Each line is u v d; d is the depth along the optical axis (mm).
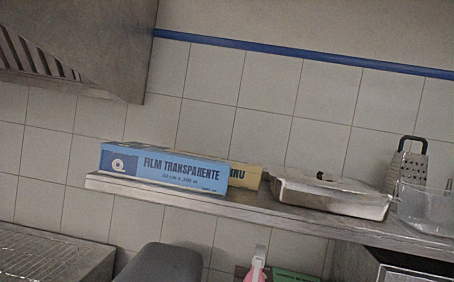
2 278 735
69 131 1064
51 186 1084
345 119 960
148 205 1048
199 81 1003
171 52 1008
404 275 619
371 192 688
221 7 984
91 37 651
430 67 926
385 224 690
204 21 992
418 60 928
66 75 958
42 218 1095
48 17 514
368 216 691
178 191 665
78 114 1057
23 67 970
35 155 1084
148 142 1035
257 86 984
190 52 1001
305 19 957
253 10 973
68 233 1087
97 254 965
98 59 695
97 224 1073
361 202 688
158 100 1022
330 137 968
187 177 684
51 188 1084
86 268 875
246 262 1022
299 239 998
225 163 708
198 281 815
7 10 431
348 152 965
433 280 615
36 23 490
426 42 923
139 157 691
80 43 616
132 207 1055
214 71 996
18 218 1106
